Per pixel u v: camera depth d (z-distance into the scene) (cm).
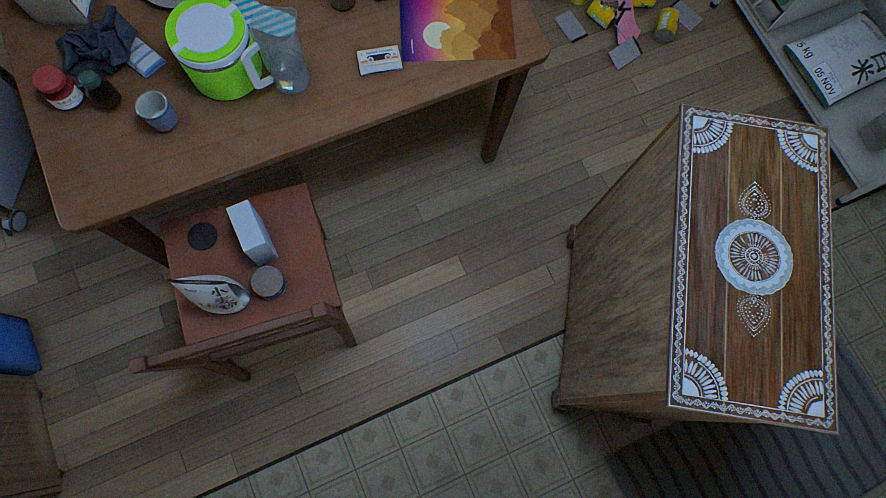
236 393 187.7
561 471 186.5
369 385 190.4
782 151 119.4
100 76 137.7
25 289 193.0
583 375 160.2
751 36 233.5
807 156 119.4
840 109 210.5
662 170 126.2
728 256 112.9
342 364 191.8
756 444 191.2
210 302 139.6
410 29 145.7
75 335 189.9
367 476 183.2
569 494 184.8
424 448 186.2
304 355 191.9
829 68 207.8
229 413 186.0
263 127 136.8
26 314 190.9
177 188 131.8
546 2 232.9
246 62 123.2
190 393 187.0
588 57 227.2
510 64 144.6
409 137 214.4
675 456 188.7
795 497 187.2
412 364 192.9
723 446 190.4
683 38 231.6
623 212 148.3
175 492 179.2
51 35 140.2
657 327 115.2
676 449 189.1
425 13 147.1
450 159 213.0
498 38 146.3
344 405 188.4
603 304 152.5
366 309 196.9
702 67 228.6
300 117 137.9
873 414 195.3
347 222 204.7
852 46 209.1
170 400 186.1
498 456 186.7
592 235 174.2
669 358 107.2
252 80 129.2
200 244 155.5
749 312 110.1
